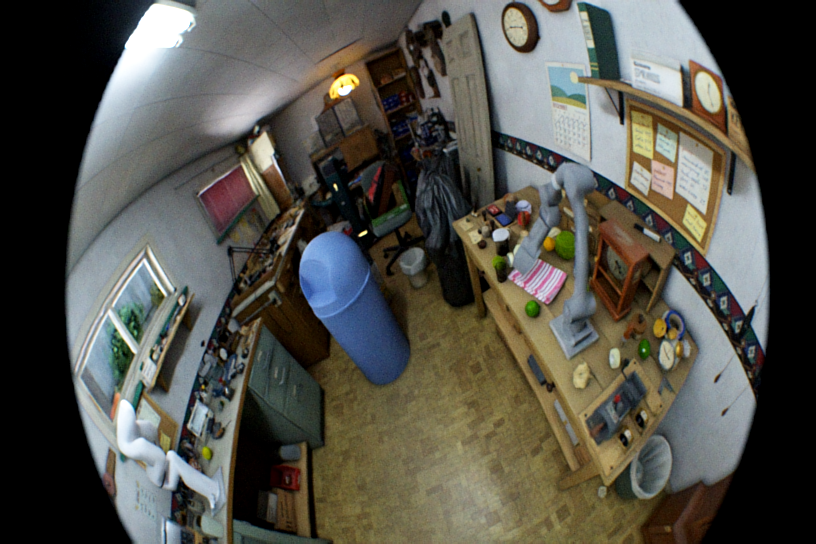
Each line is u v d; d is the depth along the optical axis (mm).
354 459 1441
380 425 1565
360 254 1383
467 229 1327
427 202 1574
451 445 1307
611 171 676
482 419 1341
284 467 1279
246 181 2315
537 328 782
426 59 2012
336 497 1268
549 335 743
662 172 392
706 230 247
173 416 698
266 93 1604
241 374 1072
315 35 1134
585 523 652
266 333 1407
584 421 500
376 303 1483
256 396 1105
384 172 2318
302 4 642
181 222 1158
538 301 850
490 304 1651
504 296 936
